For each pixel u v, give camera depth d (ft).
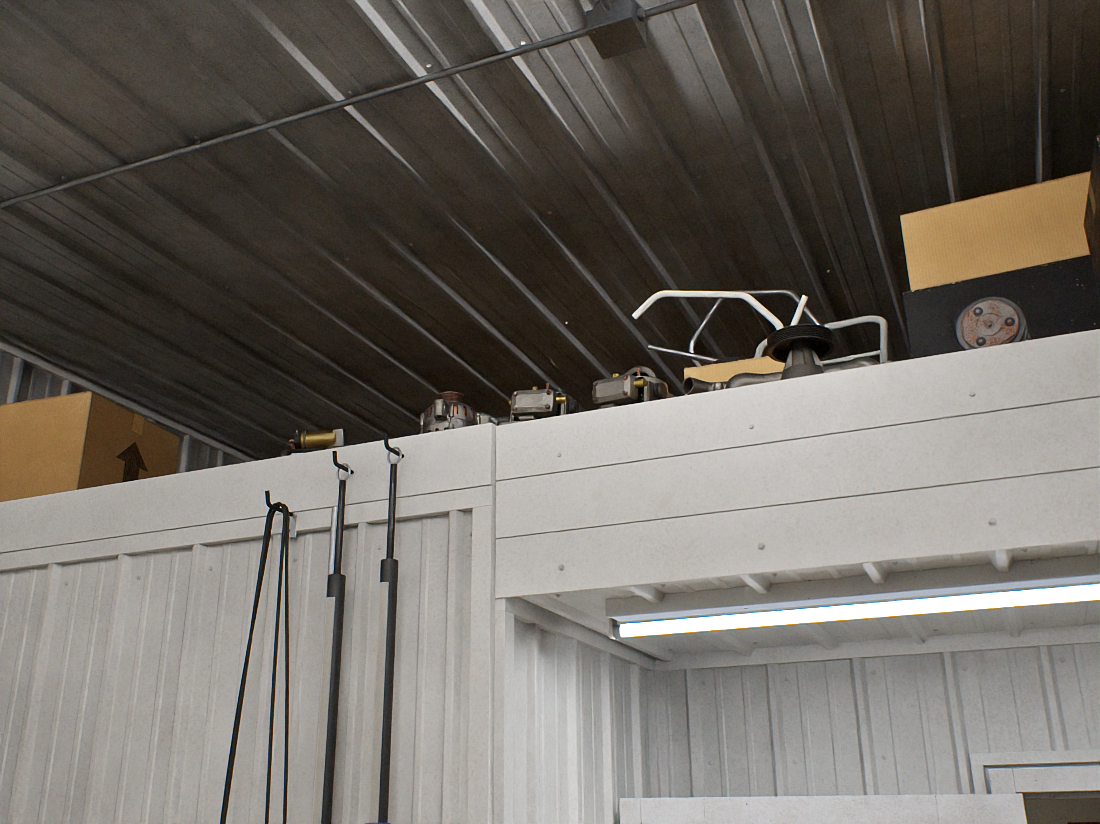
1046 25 7.999
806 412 6.940
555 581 7.244
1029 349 6.521
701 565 6.885
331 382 14.315
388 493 7.919
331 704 7.348
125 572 8.719
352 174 9.819
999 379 6.532
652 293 12.028
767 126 9.218
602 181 9.932
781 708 9.647
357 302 12.181
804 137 9.368
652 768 9.784
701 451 7.135
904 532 6.462
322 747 7.243
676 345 13.330
